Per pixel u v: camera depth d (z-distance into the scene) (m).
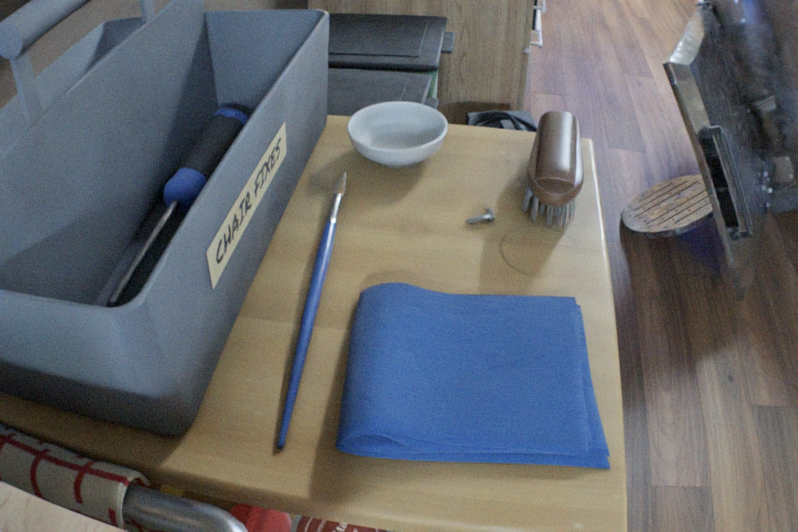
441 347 0.336
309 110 0.449
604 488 0.281
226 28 0.476
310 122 0.458
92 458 0.293
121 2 0.800
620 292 1.520
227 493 0.284
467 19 1.658
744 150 1.437
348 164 0.478
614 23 2.926
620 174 1.904
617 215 1.748
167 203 0.420
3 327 0.249
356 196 0.448
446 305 0.359
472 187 0.457
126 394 0.269
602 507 0.273
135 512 0.259
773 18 1.429
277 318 0.361
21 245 0.281
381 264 0.396
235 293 0.345
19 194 0.275
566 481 0.284
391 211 0.435
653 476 1.139
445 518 0.271
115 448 0.290
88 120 0.331
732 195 1.281
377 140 0.489
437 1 1.635
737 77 1.599
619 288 1.530
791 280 1.554
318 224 0.424
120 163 0.376
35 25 0.250
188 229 0.267
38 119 0.281
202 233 0.284
